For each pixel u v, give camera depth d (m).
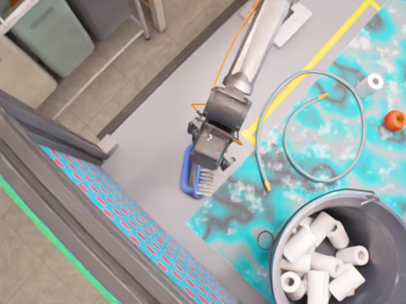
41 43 1.126
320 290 0.672
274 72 0.891
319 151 0.858
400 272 0.623
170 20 1.740
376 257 0.708
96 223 0.283
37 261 1.549
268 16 0.508
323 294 0.670
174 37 1.725
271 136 0.864
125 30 1.731
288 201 0.839
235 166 0.853
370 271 0.721
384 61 0.898
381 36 0.910
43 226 0.282
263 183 0.845
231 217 0.832
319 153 0.858
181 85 0.884
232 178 0.847
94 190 0.567
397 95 0.883
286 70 0.892
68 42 1.246
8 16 0.918
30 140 0.320
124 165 0.852
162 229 0.810
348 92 0.883
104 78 1.690
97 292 1.530
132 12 1.747
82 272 0.277
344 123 0.870
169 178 0.847
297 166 0.841
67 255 0.279
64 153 0.611
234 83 0.516
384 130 0.868
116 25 1.433
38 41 1.106
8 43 1.003
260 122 0.859
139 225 0.627
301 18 0.901
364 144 0.852
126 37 1.724
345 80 0.888
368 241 0.734
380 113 0.875
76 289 1.531
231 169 0.852
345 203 0.641
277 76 0.890
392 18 0.920
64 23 1.147
